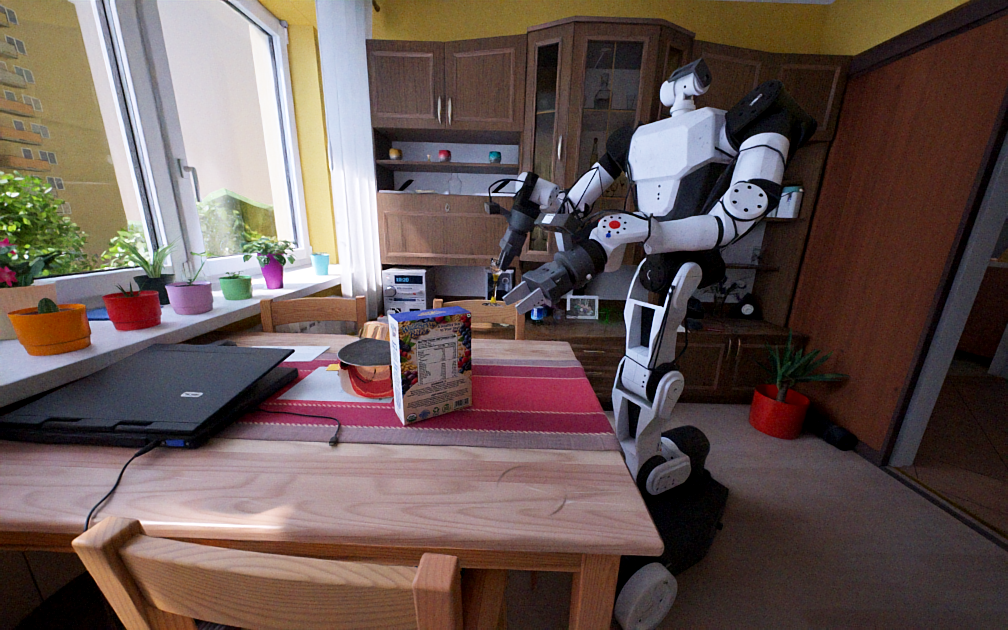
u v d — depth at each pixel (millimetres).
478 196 2050
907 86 1627
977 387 2634
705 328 2129
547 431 629
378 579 273
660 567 970
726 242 712
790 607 1056
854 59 1856
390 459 546
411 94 1896
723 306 2564
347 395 738
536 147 2293
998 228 1429
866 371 1778
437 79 1879
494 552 482
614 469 538
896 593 1106
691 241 704
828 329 1991
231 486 483
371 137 1931
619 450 578
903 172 1635
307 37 1953
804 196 2121
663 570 962
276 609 285
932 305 1501
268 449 562
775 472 1645
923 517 1407
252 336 1090
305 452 557
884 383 1694
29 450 544
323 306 1213
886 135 1712
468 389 694
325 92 1496
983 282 3034
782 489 1538
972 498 1516
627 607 911
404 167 2147
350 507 453
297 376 806
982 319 3035
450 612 269
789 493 1516
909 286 1600
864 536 1311
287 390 753
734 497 1485
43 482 481
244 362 733
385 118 1926
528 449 580
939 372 1593
